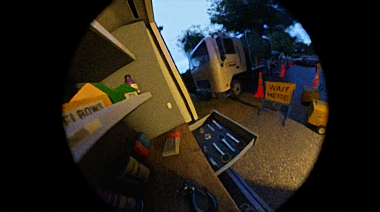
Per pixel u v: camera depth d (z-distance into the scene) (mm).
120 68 283
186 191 155
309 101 623
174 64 440
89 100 59
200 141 471
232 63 1898
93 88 84
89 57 81
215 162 307
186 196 130
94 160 96
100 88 115
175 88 542
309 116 450
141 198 125
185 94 539
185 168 240
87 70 108
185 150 328
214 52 1602
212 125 578
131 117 394
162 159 305
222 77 1904
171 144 350
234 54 1830
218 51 1612
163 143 417
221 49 1411
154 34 325
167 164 273
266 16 2744
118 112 107
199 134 536
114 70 258
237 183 324
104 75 225
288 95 745
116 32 188
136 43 275
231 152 323
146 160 311
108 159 157
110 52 140
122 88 253
